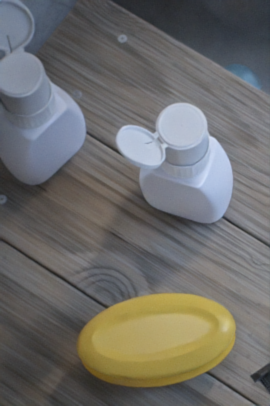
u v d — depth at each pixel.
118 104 1.036
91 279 0.983
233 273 0.987
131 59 1.050
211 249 0.994
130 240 0.995
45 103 0.904
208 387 0.955
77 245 0.992
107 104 1.035
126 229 0.998
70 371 0.957
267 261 0.992
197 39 1.983
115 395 0.951
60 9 1.890
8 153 0.950
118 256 0.990
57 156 0.982
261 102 1.040
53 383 0.953
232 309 0.977
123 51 1.053
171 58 1.052
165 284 0.983
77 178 1.012
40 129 0.926
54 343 0.964
